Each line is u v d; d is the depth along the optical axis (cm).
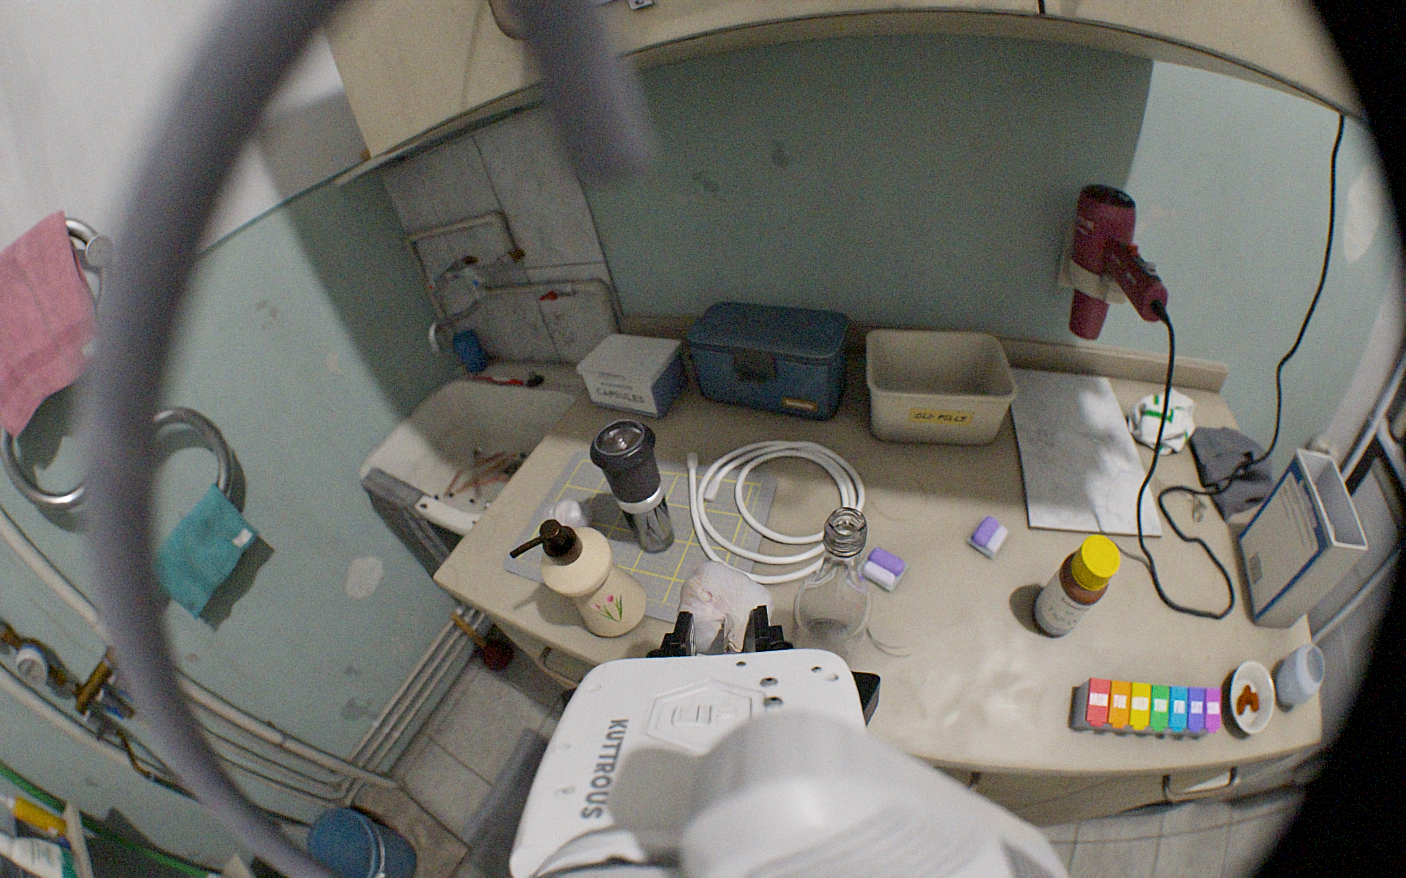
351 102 39.5
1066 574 26.4
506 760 106.5
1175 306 35.6
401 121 38.6
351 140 89.2
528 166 79.2
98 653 44.0
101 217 45.5
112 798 34.3
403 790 99.0
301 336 87.7
